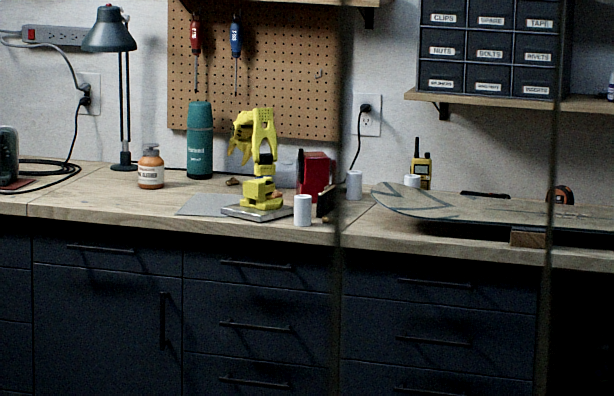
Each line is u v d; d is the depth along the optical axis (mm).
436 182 4827
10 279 4660
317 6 4798
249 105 4918
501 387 4310
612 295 4723
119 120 5074
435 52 4579
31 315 4665
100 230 4550
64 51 5081
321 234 4341
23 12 5094
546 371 4358
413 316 4340
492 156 4763
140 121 5055
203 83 4946
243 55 4892
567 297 4625
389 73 4801
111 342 4609
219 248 4459
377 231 4346
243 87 4912
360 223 4425
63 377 4675
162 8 4961
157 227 4471
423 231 4356
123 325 4588
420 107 4795
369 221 4448
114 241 4544
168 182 4853
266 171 4512
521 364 4282
